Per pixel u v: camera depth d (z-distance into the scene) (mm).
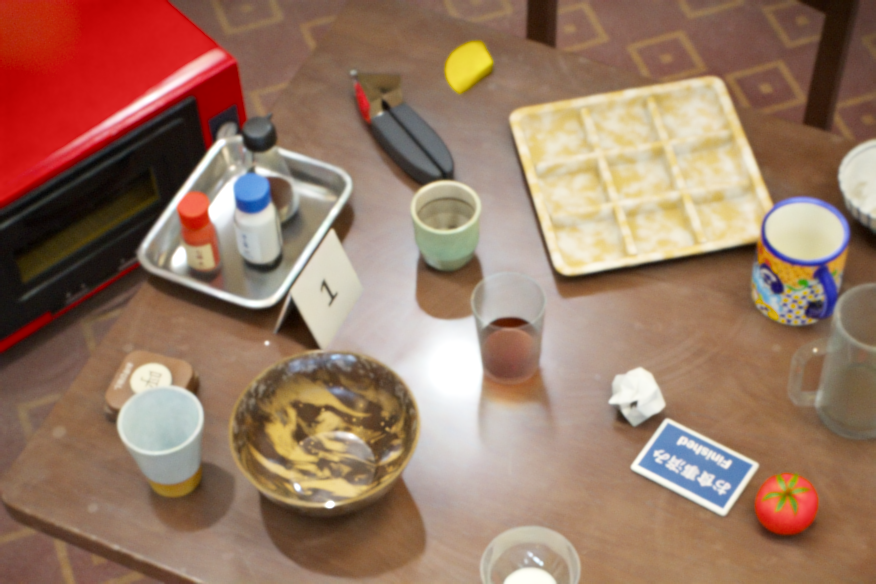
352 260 1975
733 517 1784
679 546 1767
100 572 2620
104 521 1798
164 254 1976
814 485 1802
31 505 1811
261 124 1919
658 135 2044
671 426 1837
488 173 2040
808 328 1910
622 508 1793
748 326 1913
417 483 1815
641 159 2038
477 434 1845
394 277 1960
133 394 1850
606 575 1752
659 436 1831
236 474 1825
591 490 1805
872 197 1989
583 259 1964
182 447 1732
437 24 2172
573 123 2074
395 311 1935
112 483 1823
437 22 2174
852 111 3084
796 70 3140
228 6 3260
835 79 2368
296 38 3211
